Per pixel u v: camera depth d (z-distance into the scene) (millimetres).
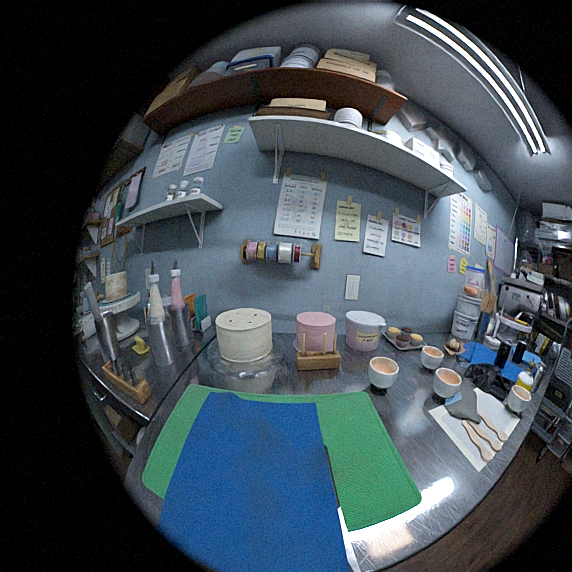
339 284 817
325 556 69
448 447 249
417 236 863
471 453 217
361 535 105
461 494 139
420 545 74
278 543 73
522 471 430
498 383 422
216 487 112
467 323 858
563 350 558
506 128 373
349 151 581
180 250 531
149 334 240
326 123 403
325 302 820
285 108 349
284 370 464
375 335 640
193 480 97
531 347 832
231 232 609
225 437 207
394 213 797
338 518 127
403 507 144
